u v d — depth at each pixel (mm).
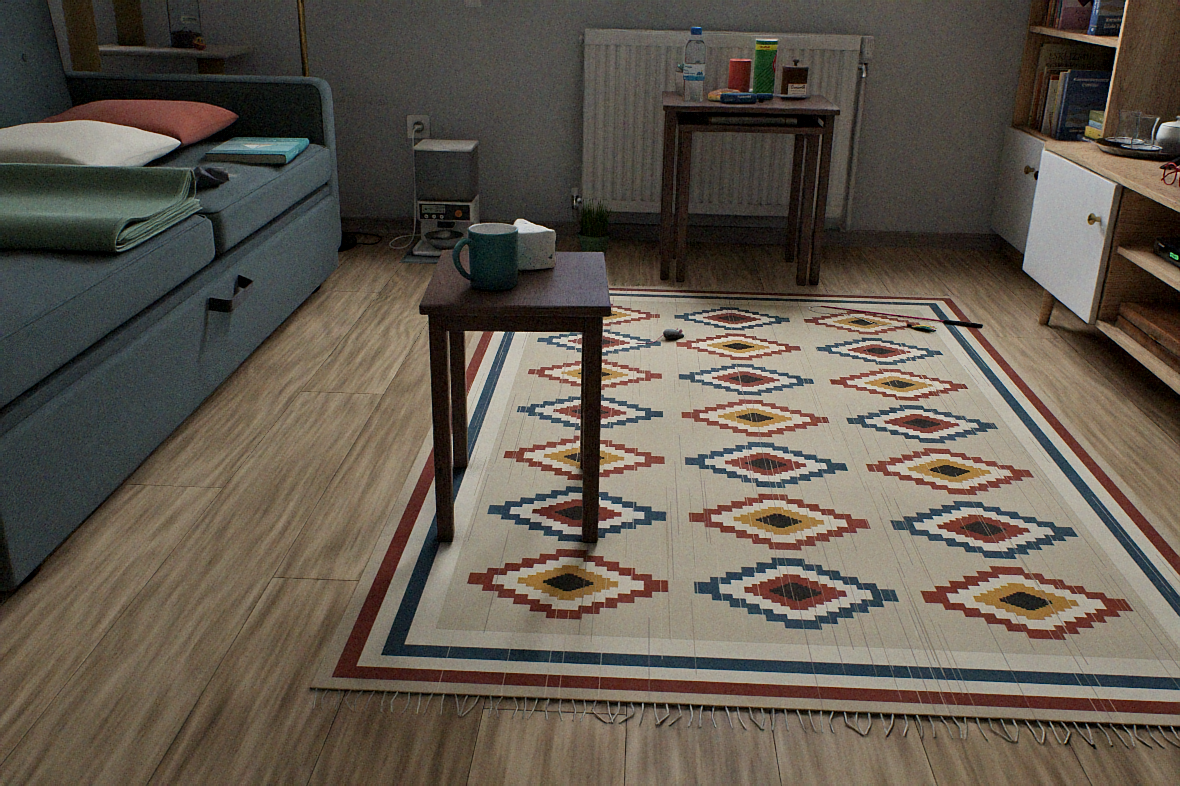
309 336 2857
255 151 2791
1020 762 1381
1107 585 1770
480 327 1722
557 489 2052
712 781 1338
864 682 1520
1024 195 3478
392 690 1484
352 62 3724
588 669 1536
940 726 1443
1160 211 2490
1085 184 2651
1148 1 2815
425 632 1612
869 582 1765
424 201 3647
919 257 3742
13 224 1930
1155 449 2285
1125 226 2507
